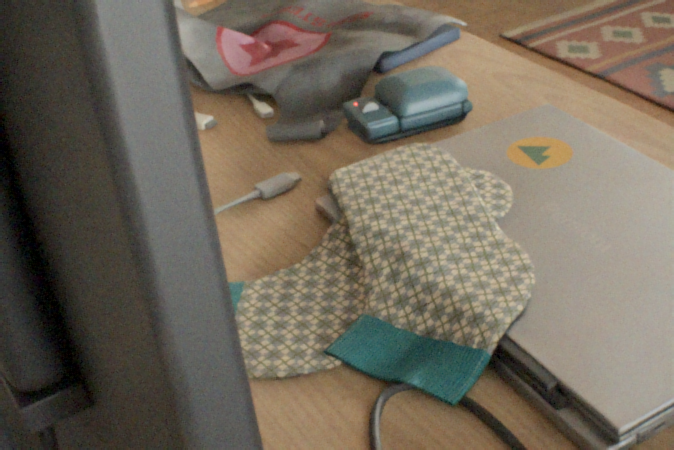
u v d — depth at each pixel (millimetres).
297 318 604
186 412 197
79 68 161
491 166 706
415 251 611
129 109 161
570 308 557
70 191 208
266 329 598
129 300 195
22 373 300
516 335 541
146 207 171
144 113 163
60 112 187
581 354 521
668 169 679
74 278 249
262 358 574
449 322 564
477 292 572
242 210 729
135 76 159
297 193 742
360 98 831
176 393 195
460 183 677
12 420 533
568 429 493
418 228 633
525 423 511
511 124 760
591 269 587
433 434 511
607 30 2858
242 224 712
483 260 601
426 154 722
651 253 594
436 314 574
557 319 549
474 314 557
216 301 189
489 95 857
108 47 154
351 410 534
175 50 162
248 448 211
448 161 706
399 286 599
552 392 505
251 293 632
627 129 779
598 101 828
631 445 482
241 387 202
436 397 525
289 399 546
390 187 681
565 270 589
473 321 554
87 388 315
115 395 265
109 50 155
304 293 626
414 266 601
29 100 213
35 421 309
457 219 638
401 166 708
